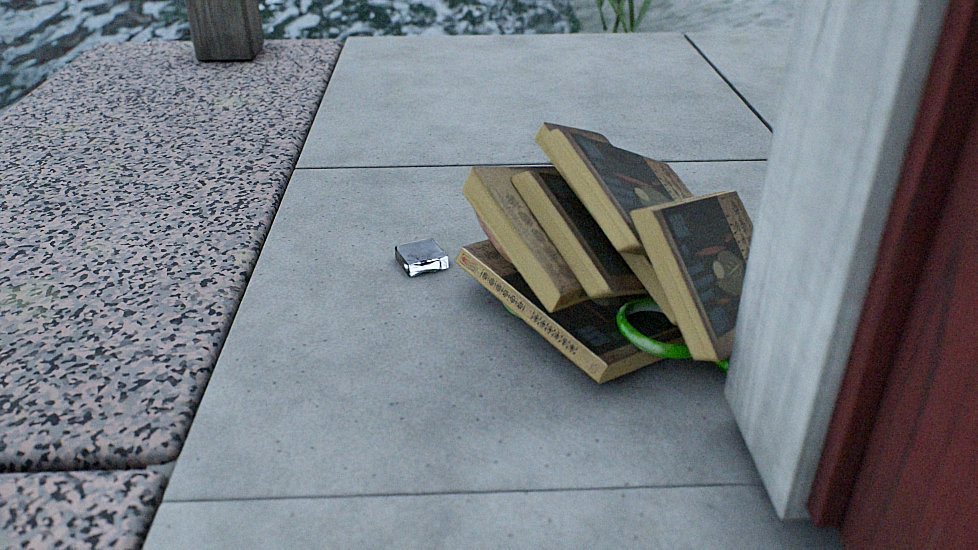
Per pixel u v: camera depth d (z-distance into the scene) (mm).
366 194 859
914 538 364
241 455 528
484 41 1362
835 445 409
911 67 320
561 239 556
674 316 562
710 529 474
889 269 354
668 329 612
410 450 531
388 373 600
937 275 342
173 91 1149
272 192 868
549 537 470
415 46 1338
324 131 1015
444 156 947
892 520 382
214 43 1249
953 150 324
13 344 634
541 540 468
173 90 1153
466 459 524
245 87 1163
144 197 857
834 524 434
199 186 880
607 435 542
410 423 553
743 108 1081
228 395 579
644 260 568
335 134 1007
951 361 333
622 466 518
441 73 1214
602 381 570
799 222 417
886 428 386
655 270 531
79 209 834
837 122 373
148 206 839
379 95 1131
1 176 904
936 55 315
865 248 362
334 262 738
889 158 340
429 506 490
